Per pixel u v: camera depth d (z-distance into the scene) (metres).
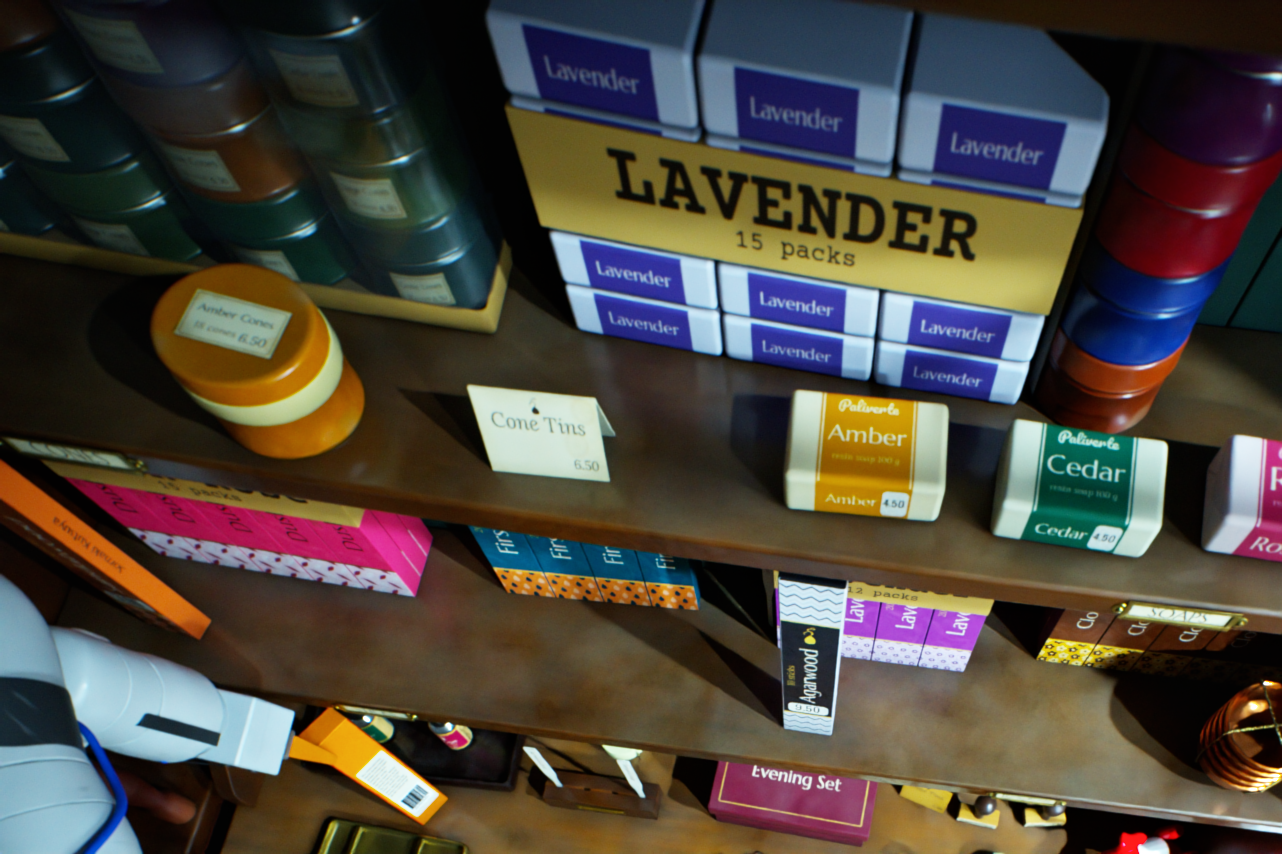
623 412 0.466
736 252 0.416
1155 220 0.367
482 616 0.769
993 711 0.769
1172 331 0.418
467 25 0.411
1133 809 0.753
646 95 0.360
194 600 0.758
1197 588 0.453
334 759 0.818
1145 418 0.482
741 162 0.377
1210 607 0.452
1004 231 0.387
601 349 0.476
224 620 0.755
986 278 0.409
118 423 0.446
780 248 0.411
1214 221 0.365
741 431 0.466
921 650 0.758
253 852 1.000
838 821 0.979
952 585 0.456
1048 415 0.478
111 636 0.745
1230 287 0.482
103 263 0.465
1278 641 0.712
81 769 0.476
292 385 0.412
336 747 0.815
